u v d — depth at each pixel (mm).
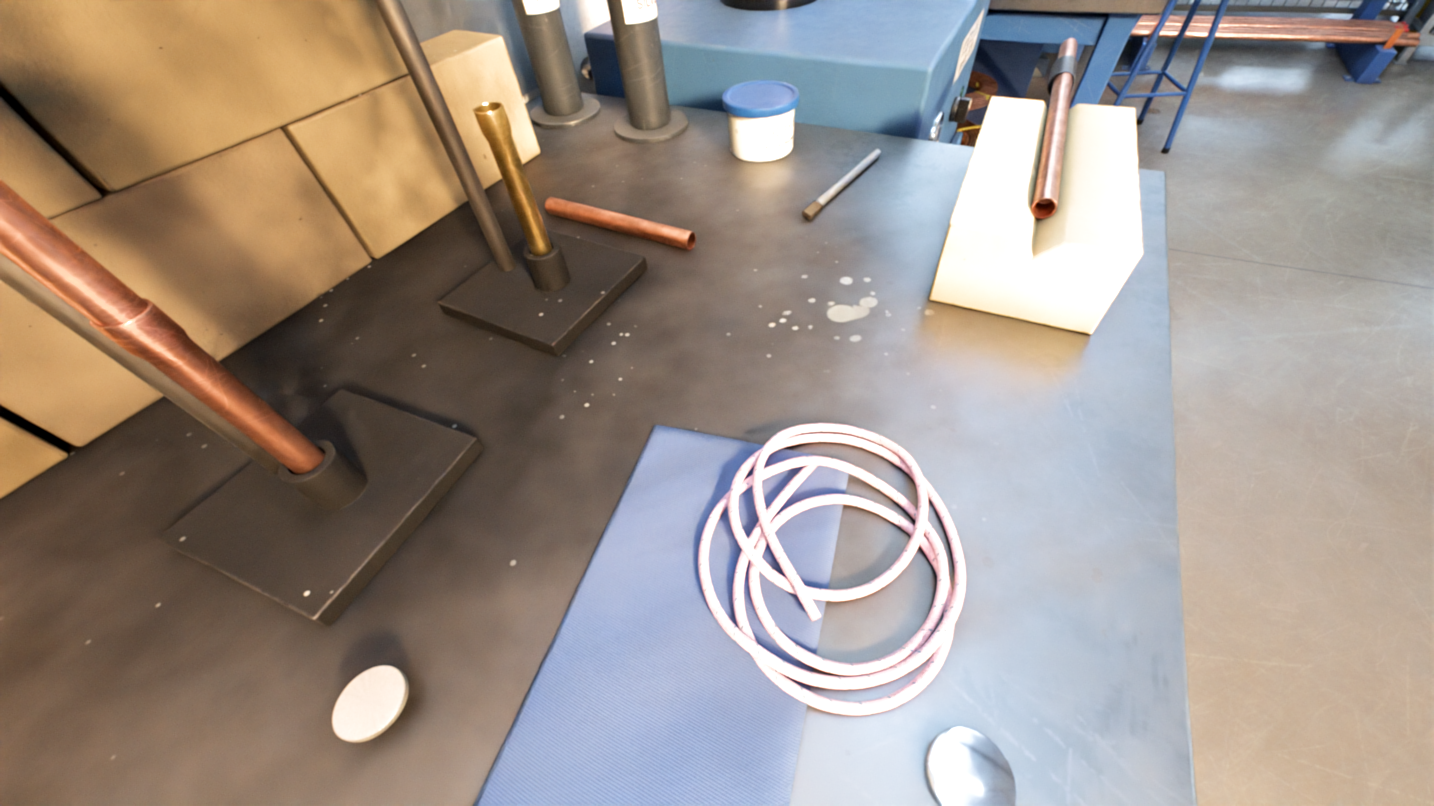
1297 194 1886
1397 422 1258
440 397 366
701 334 393
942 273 383
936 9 678
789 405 344
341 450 325
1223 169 2027
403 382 378
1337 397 1313
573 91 648
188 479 332
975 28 767
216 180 370
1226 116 2299
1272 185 1934
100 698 252
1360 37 2365
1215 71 2604
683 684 239
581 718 232
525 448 333
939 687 234
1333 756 862
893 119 606
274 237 408
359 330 418
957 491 297
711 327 397
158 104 337
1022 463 307
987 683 234
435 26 589
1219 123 2264
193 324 381
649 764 220
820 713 230
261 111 379
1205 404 1321
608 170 571
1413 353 1390
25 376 323
